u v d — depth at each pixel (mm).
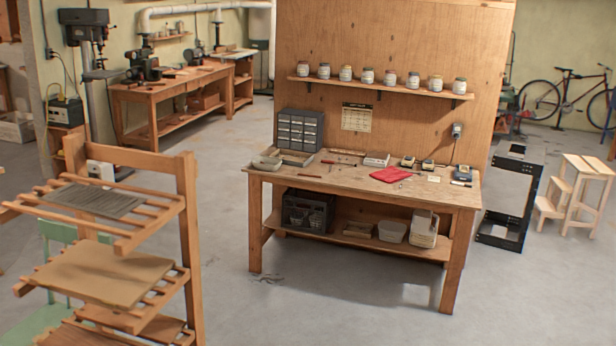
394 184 2901
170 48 6122
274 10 7570
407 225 3517
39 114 4290
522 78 7334
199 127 6438
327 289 3203
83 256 1626
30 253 3377
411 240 3280
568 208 3951
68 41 4294
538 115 7460
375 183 2901
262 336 2742
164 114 6248
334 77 3269
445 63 3024
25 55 4094
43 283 1467
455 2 2872
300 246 3705
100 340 1629
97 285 1479
